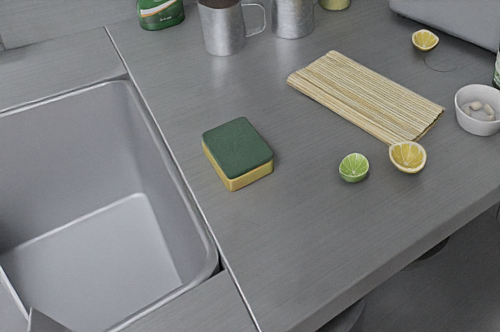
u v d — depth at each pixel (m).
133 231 0.928
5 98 0.818
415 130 0.809
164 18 0.987
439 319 1.273
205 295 0.584
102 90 0.862
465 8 0.983
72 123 0.857
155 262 0.883
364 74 0.917
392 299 1.303
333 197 0.701
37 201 0.881
